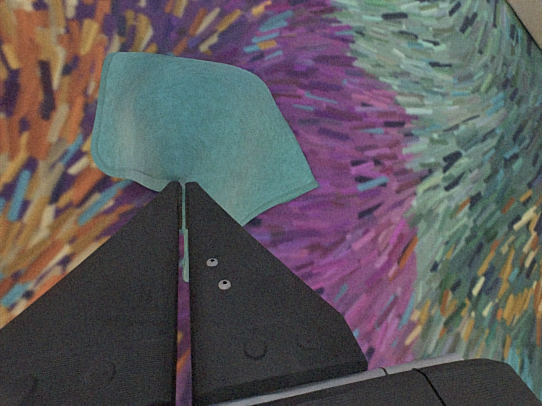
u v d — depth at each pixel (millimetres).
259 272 80
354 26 268
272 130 206
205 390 52
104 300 65
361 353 63
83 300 64
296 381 59
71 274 71
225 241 91
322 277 229
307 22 255
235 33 235
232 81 179
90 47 203
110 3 211
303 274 225
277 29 246
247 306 69
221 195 157
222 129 159
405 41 283
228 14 235
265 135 200
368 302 237
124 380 51
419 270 254
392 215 254
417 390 51
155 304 66
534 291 287
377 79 268
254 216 212
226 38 232
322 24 259
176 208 106
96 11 208
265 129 200
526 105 318
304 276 225
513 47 324
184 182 125
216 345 59
